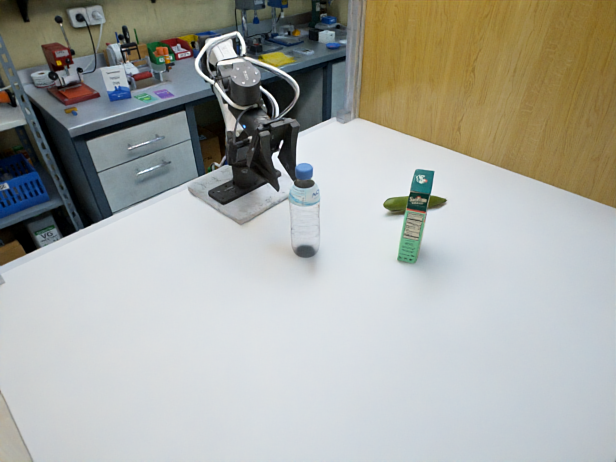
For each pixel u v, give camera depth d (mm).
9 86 1852
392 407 605
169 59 2058
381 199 1040
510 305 758
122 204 1846
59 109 1675
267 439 569
